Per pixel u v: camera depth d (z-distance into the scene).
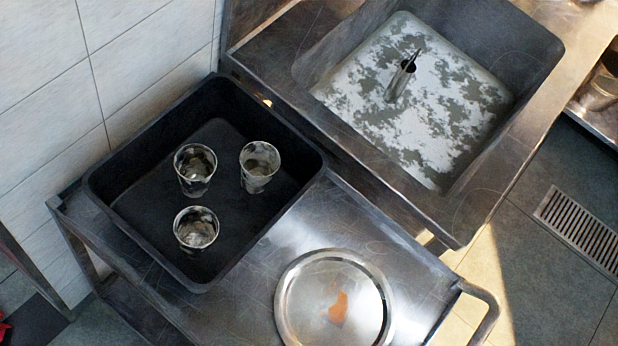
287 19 1.333
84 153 1.093
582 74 1.468
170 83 1.186
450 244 1.184
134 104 1.122
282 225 1.118
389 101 1.581
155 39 1.021
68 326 1.724
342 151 1.212
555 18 1.543
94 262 1.542
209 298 1.023
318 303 1.062
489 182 1.249
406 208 1.200
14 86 0.802
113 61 0.960
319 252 1.096
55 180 1.073
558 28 1.528
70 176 1.110
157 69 1.101
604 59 2.372
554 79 1.437
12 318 1.701
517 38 1.592
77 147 1.056
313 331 1.036
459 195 1.216
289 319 1.036
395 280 1.117
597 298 2.173
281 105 1.245
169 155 1.128
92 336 1.726
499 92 1.703
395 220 1.373
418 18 1.771
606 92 2.229
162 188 1.095
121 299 1.616
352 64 1.628
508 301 2.085
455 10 1.663
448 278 1.144
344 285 1.089
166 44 1.065
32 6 0.727
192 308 1.008
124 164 1.015
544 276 2.166
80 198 1.054
